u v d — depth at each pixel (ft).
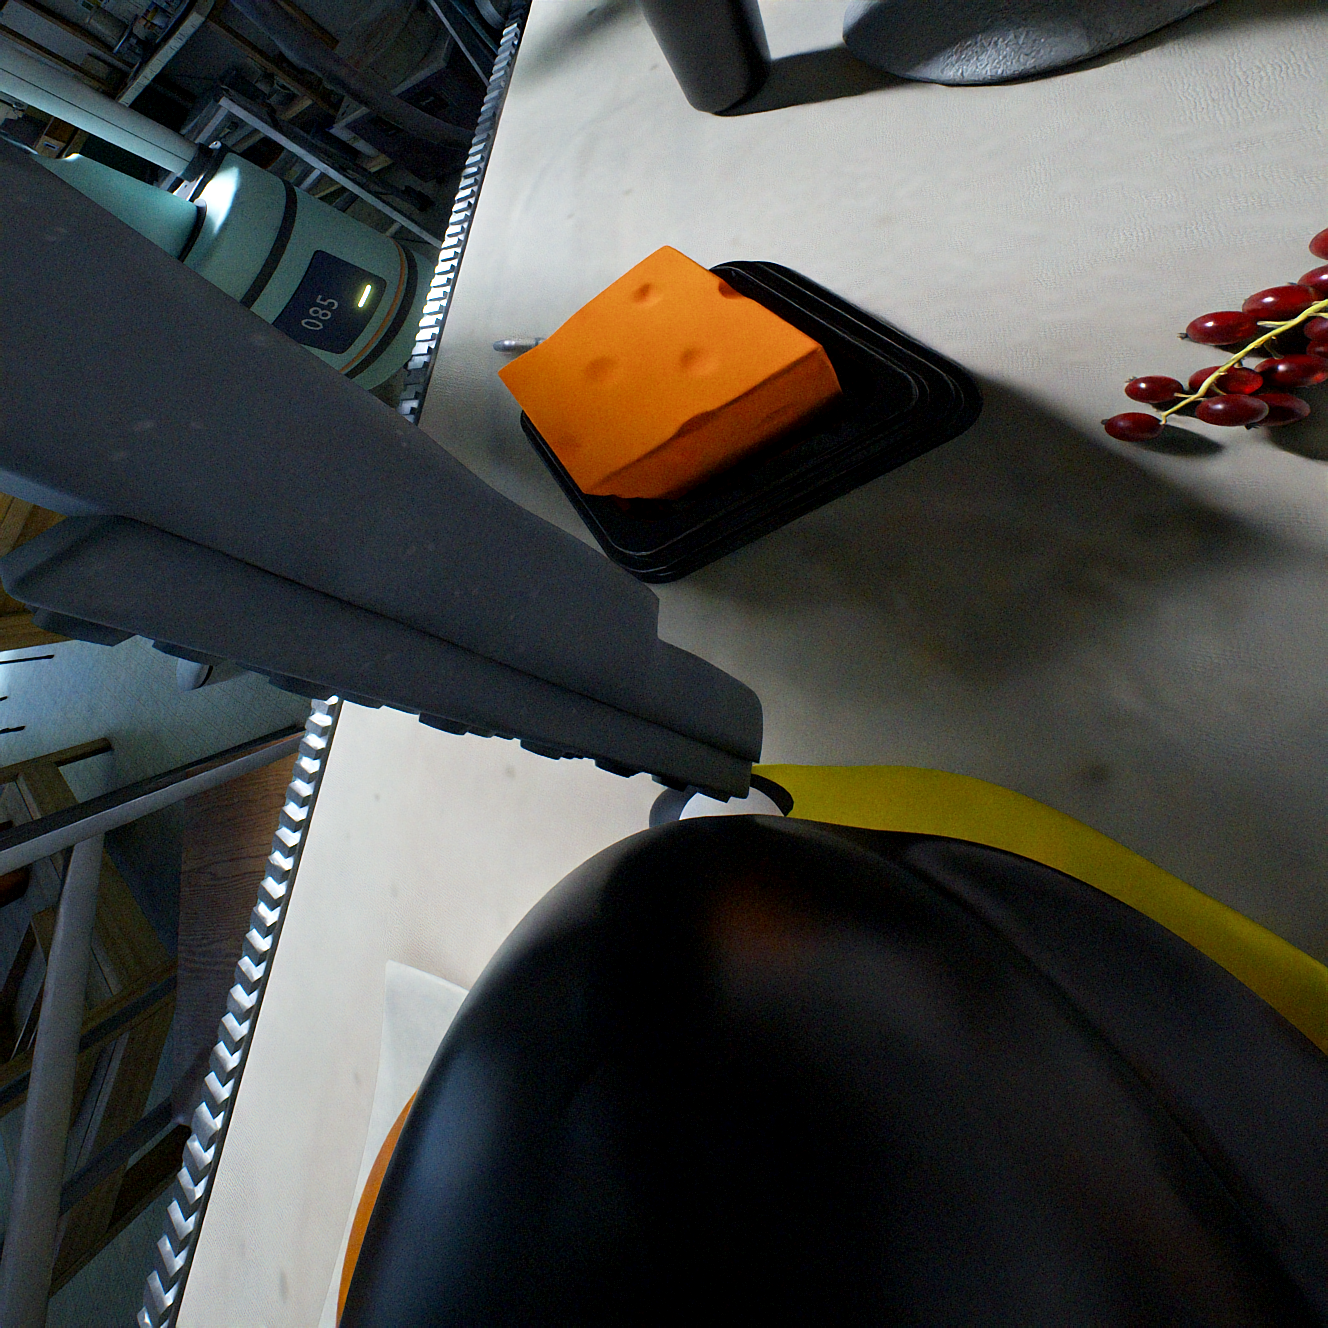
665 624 0.437
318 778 0.706
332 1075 0.465
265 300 1.647
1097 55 0.402
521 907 0.423
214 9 5.016
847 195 0.479
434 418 0.707
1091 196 0.373
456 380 0.708
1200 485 0.296
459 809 0.485
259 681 5.158
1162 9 0.368
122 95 6.163
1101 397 0.332
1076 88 0.402
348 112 5.392
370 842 0.528
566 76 0.817
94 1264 3.845
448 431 0.681
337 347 1.927
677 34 0.494
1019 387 0.358
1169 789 0.266
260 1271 0.441
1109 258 0.355
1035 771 0.293
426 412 0.721
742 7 0.476
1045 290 0.369
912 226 0.436
